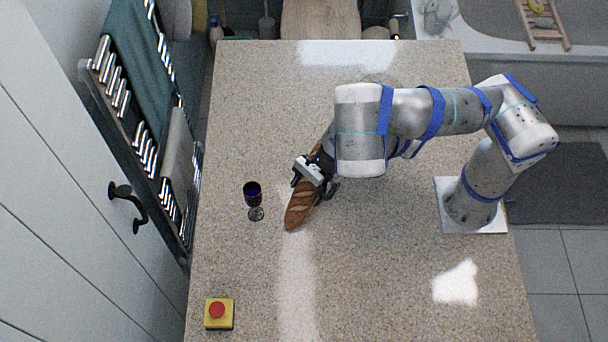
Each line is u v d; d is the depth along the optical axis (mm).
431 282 1285
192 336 1203
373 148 916
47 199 786
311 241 1344
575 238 2162
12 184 689
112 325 1068
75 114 879
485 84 1095
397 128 963
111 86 1108
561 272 2077
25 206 722
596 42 2657
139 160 1324
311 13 2255
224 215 1383
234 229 1360
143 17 1277
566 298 2016
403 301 1257
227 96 1618
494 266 1311
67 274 857
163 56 1507
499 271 1303
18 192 704
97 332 988
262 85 1645
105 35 1076
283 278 1286
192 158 1952
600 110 2343
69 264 869
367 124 908
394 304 1253
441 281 1287
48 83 783
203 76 2622
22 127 711
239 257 1316
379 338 1207
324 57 1719
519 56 2025
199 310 1238
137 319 1233
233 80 1656
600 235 2172
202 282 1277
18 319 706
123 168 1479
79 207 902
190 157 1784
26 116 723
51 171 797
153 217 1788
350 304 1251
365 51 1737
